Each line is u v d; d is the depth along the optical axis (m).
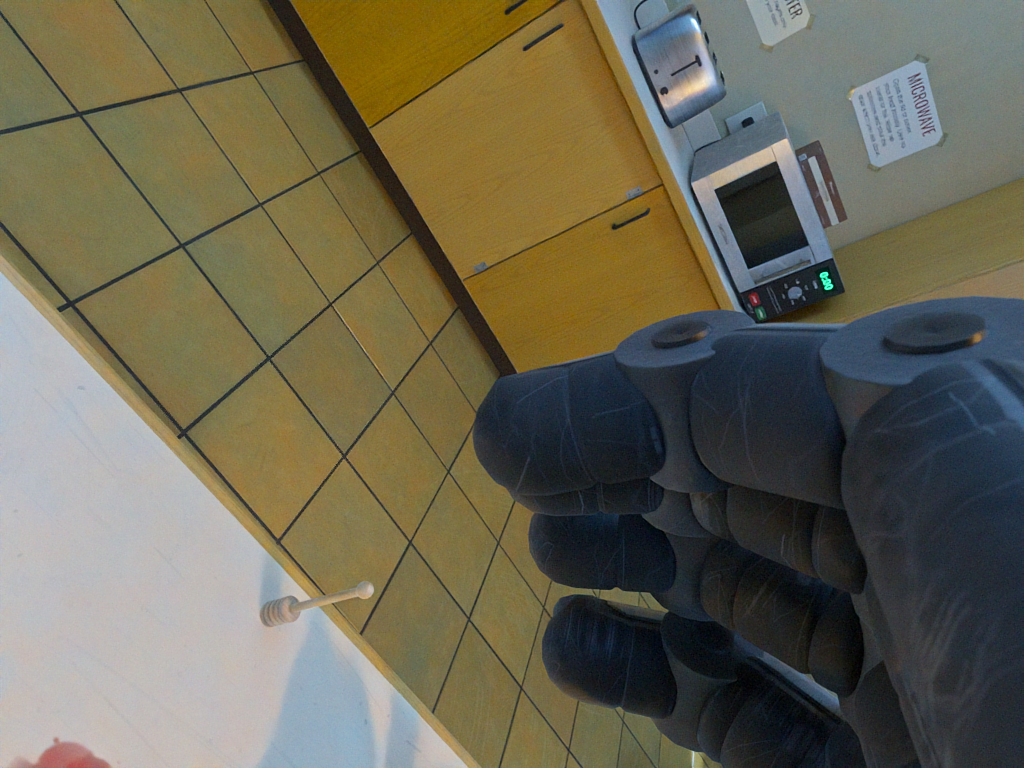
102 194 1.394
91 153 1.404
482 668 1.941
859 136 2.320
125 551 0.464
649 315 2.223
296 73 2.095
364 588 0.490
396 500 1.855
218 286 1.570
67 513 0.441
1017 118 2.189
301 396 1.679
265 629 0.536
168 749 0.448
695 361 0.055
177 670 0.469
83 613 0.431
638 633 0.095
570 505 0.080
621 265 2.157
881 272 2.207
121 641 0.445
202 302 1.517
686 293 2.152
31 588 0.412
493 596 2.096
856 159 2.359
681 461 0.059
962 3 2.074
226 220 1.659
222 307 1.560
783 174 1.974
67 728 0.405
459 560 2.008
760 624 0.081
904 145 2.300
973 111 2.207
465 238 2.243
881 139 2.307
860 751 0.080
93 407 0.477
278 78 2.011
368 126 2.127
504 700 1.980
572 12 1.824
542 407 0.061
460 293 2.448
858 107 2.276
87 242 1.332
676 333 0.061
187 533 0.506
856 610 0.066
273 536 1.481
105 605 0.443
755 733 0.084
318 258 1.902
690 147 2.423
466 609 1.963
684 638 0.094
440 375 2.237
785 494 0.052
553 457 0.060
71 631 0.422
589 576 0.092
